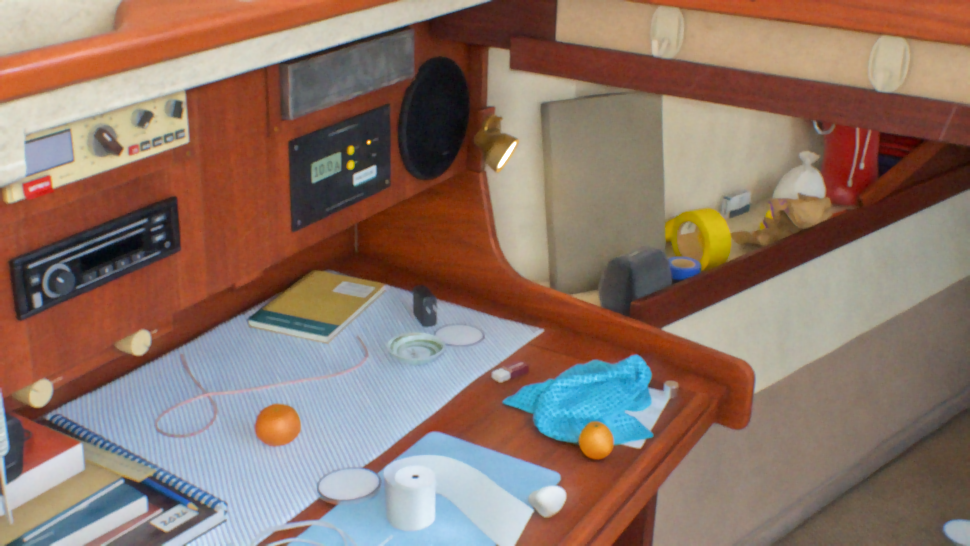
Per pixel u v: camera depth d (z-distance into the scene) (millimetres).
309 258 2235
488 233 2124
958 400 2594
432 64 1918
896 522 2173
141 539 1448
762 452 2162
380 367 1914
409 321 2072
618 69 1744
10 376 1332
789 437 2217
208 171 1536
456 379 1884
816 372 2301
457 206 2152
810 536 2129
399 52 1817
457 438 1726
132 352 1500
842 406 2334
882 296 2498
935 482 2294
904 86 1558
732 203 2495
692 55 1693
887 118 1568
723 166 2478
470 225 2145
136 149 1393
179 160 1480
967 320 2673
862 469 2342
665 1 1617
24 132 1028
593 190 2102
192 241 1539
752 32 1638
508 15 1822
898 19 1470
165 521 1483
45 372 1375
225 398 1809
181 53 1077
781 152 2620
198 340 1983
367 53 1747
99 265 1399
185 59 1166
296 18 1198
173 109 1424
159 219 1465
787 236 2287
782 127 2592
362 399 1818
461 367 1922
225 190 1572
